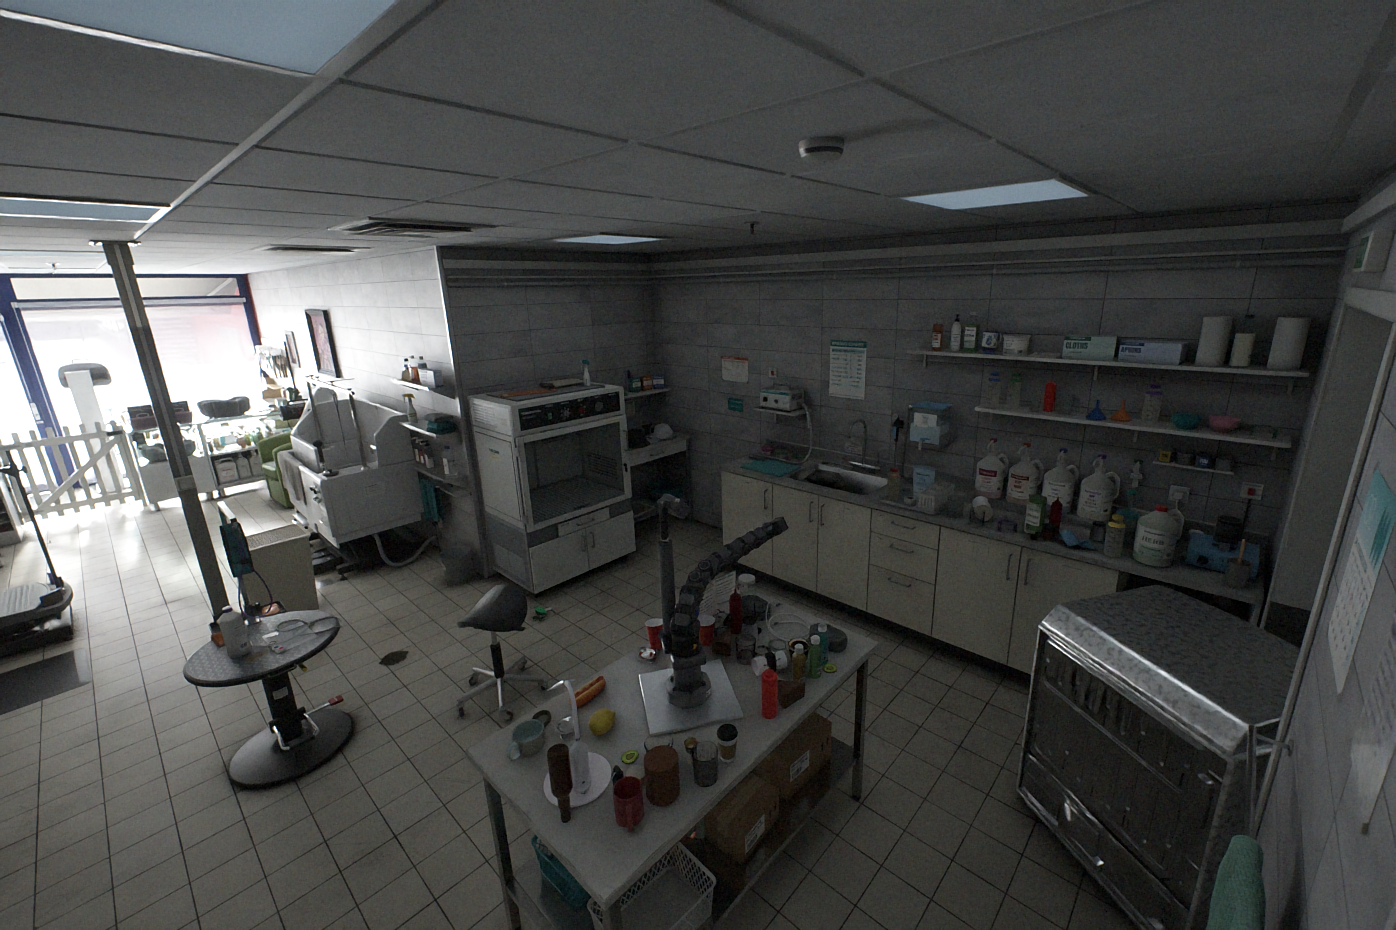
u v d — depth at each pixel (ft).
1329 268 8.417
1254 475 9.467
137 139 3.945
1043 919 6.914
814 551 13.425
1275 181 6.700
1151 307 9.885
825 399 14.656
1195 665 6.424
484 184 5.950
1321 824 3.489
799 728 8.010
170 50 2.544
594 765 5.908
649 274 17.891
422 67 2.795
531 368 15.453
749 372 16.126
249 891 7.435
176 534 18.759
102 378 23.108
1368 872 2.629
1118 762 6.823
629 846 5.085
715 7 2.258
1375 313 4.959
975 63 2.893
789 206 7.940
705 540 17.486
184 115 3.450
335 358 19.952
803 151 4.351
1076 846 7.446
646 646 7.926
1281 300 8.818
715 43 2.591
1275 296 8.852
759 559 14.673
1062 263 10.609
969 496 11.993
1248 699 5.890
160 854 7.955
